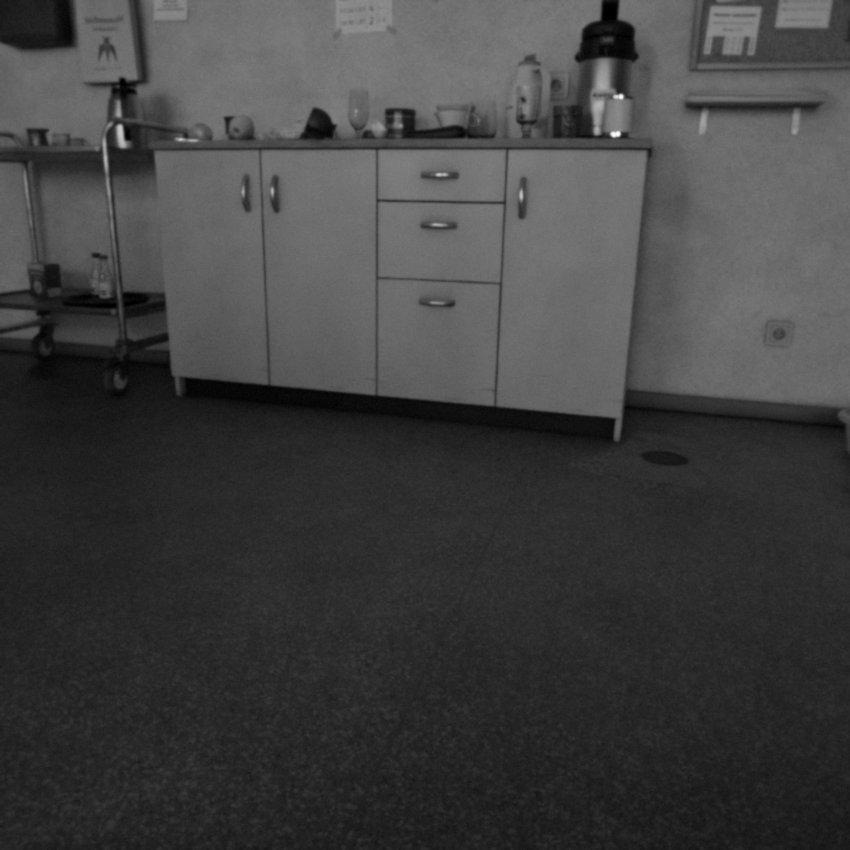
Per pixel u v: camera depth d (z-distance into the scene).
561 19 2.408
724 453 2.199
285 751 0.988
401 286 2.339
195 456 2.098
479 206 2.200
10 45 2.930
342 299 2.408
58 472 1.958
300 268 2.420
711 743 1.015
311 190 2.336
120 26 2.791
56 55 2.966
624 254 2.120
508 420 2.419
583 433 2.359
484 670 1.168
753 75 2.296
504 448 2.214
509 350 2.296
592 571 1.487
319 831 0.862
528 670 1.169
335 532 1.640
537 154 2.112
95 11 2.791
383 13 2.561
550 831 0.868
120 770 0.947
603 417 2.326
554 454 2.170
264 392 2.654
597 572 1.483
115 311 2.627
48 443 2.183
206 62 2.794
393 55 2.592
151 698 1.086
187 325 2.604
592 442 2.284
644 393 2.657
